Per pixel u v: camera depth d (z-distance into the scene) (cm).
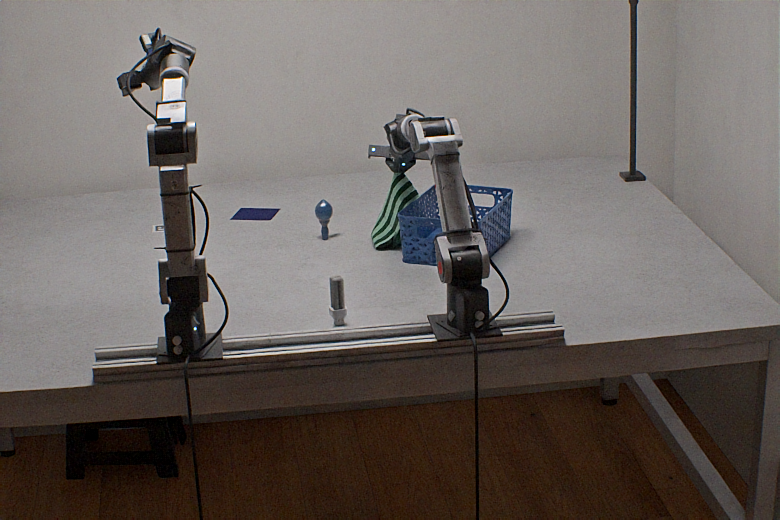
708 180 384.4
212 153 392.3
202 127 389.4
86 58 378.2
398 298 300.2
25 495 377.2
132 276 318.9
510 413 418.2
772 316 282.3
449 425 412.4
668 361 278.6
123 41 378.2
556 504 365.3
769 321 279.8
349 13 384.8
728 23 356.9
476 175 385.1
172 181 254.2
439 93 395.9
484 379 274.2
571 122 404.3
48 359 274.8
